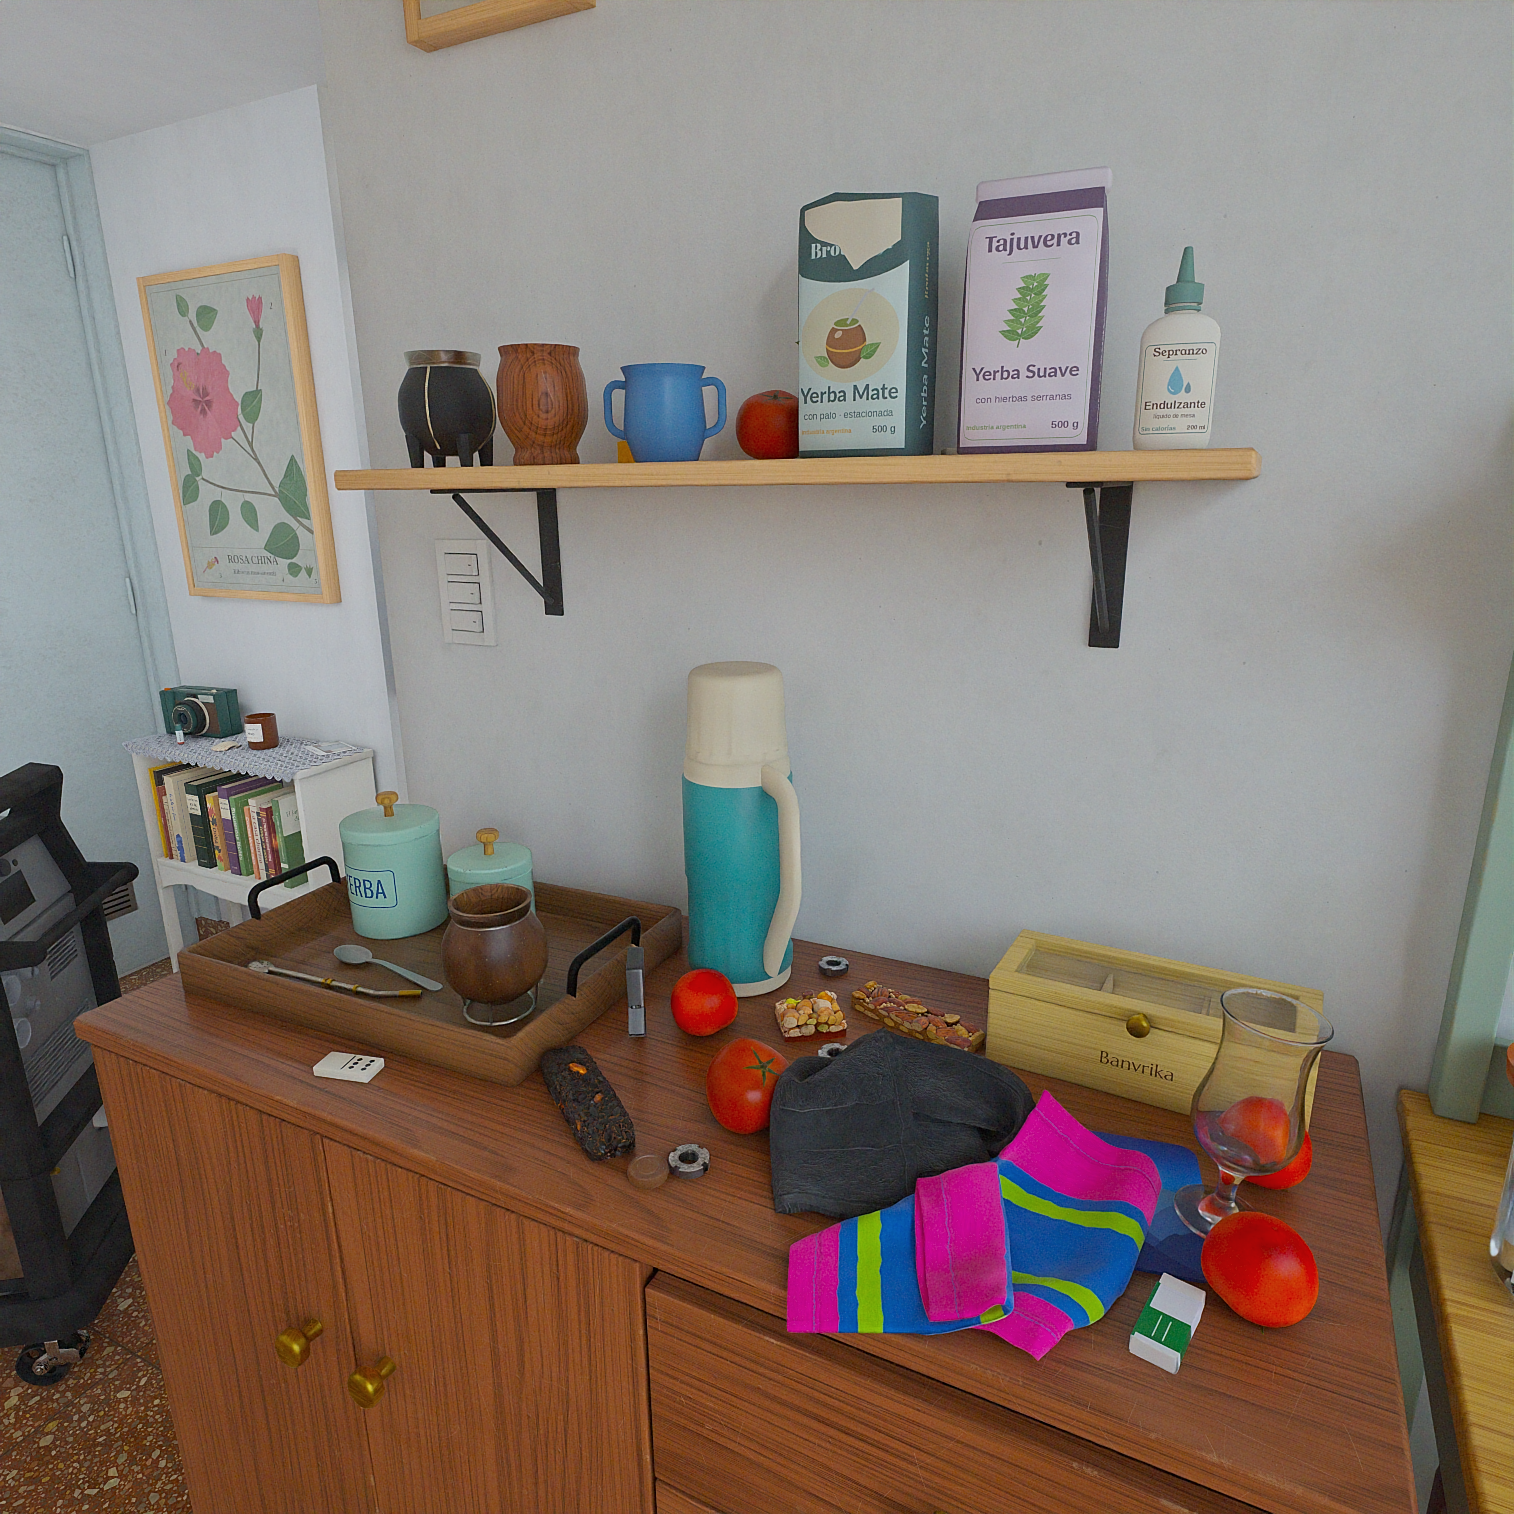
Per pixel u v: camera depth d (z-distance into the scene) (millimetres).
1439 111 638
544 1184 655
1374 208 665
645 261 914
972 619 858
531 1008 855
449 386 889
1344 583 726
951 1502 552
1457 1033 722
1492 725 707
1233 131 690
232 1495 969
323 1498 885
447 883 1100
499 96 940
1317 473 717
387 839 966
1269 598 751
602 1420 675
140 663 2623
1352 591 725
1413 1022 778
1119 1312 548
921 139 782
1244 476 579
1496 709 703
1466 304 656
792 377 877
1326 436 709
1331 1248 591
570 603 1048
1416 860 749
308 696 2406
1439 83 635
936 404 827
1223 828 807
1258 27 670
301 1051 813
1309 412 710
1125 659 809
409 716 1199
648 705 1035
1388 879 761
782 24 808
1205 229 711
